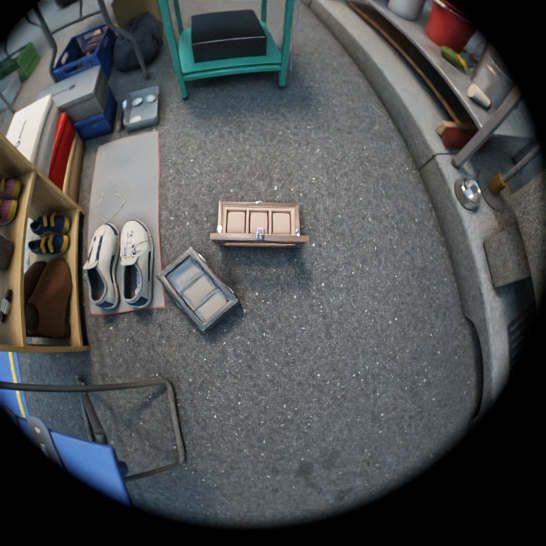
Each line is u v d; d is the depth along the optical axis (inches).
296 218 31.85
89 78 32.36
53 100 28.52
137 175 36.77
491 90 24.34
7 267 18.68
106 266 29.43
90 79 32.22
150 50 43.46
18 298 17.91
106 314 29.89
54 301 24.58
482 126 24.40
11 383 13.09
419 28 33.87
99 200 35.46
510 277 21.69
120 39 39.51
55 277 26.17
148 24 42.81
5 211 19.50
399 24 33.30
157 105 39.77
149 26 42.85
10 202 19.93
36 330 22.34
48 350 19.87
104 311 29.96
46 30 26.14
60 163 31.07
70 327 27.02
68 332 26.30
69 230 31.63
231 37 34.40
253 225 31.83
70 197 33.23
